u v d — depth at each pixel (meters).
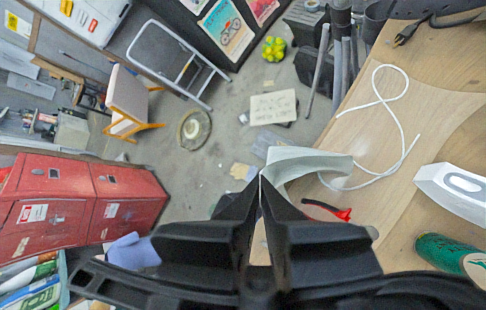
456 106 0.232
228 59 1.477
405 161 0.271
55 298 1.151
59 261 1.346
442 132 0.237
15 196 0.681
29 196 0.719
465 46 0.244
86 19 0.837
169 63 1.561
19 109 3.083
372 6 0.376
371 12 0.393
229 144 1.614
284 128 1.388
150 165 2.148
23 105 3.089
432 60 0.259
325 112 1.250
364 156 0.315
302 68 1.129
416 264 0.229
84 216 1.088
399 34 0.274
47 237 0.899
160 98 2.289
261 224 0.399
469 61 0.238
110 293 0.051
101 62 2.457
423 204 0.241
